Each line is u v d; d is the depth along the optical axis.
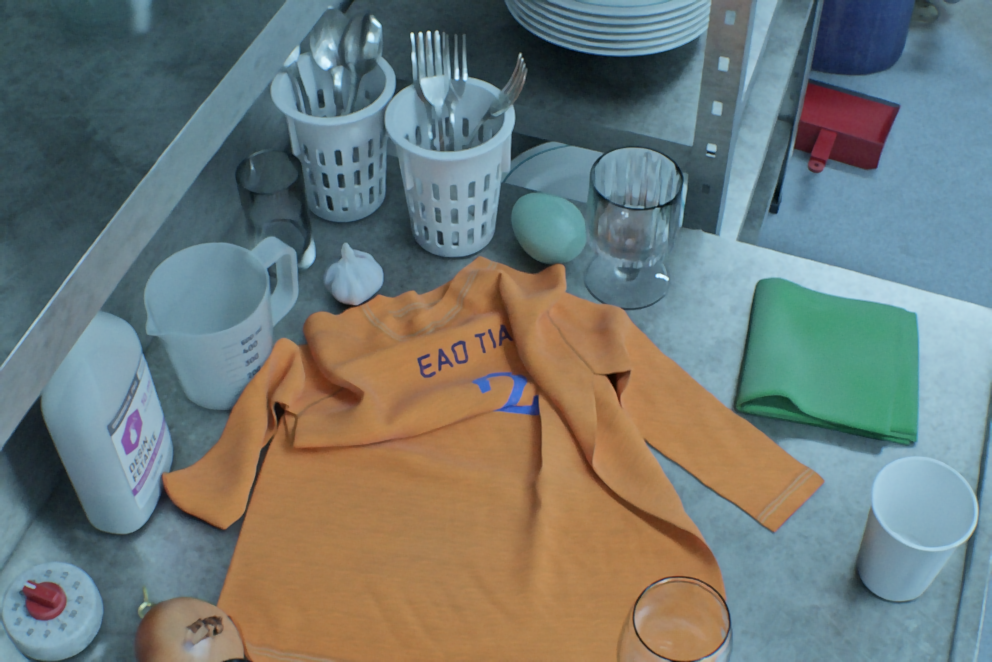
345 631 0.924
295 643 0.917
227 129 0.580
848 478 1.011
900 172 2.537
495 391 1.048
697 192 1.227
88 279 0.499
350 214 1.193
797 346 1.082
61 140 0.537
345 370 1.042
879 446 1.031
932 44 2.825
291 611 0.935
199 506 0.980
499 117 1.117
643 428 1.042
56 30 0.591
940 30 2.862
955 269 2.360
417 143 1.721
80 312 0.499
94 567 0.960
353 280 1.105
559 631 0.923
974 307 1.129
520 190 1.229
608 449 1.022
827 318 1.104
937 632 0.918
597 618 0.930
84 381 0.861
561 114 1.225
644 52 1.232
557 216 1.123
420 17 1.330
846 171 2.537
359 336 1.102
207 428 1.047
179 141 0.540
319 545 0.972
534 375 1.051
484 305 1.121
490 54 1.287
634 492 0.993
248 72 0.584
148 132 0.539
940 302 1.133
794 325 1.097
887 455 1.025
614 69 1.271
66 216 0.506
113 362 0.883
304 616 0.932
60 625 0.899
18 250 0.494
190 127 0.546
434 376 1.073
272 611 0.935
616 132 1.216
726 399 1.064
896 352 1.081
